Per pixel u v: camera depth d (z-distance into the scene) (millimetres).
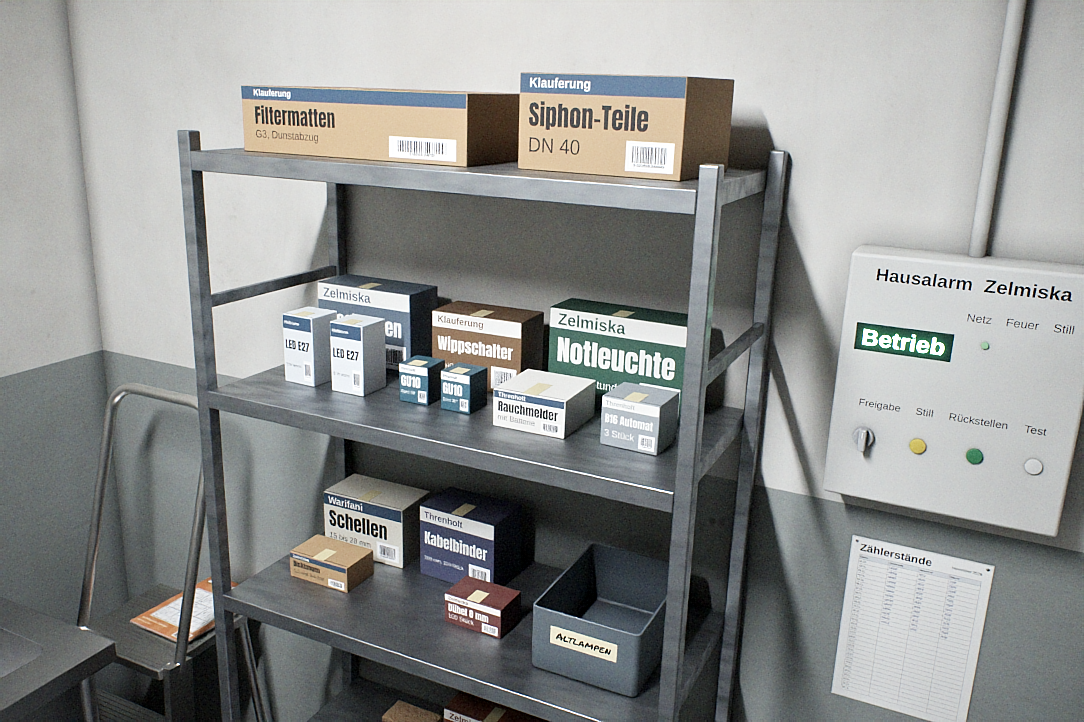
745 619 1646
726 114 1329
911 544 1485
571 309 1504
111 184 2080
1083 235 1279
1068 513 1372
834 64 1366
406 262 1781
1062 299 1228
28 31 1941
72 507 2214
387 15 1672
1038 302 1242
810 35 1371
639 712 1383
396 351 1657
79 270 2135
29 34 1944
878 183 1378
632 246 1572
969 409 1312
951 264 1278
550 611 1440
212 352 1553
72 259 2114
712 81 1254
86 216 2130
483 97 1326
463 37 1617
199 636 2000
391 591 1689
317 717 1962
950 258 1302
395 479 1922
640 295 1587
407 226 1761
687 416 1185
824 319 1460
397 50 1680
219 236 1975
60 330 2114
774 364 1513
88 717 1777
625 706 1396
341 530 1811
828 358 1472
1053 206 1286
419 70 1670
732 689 1675
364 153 1377
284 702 2240
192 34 1877
